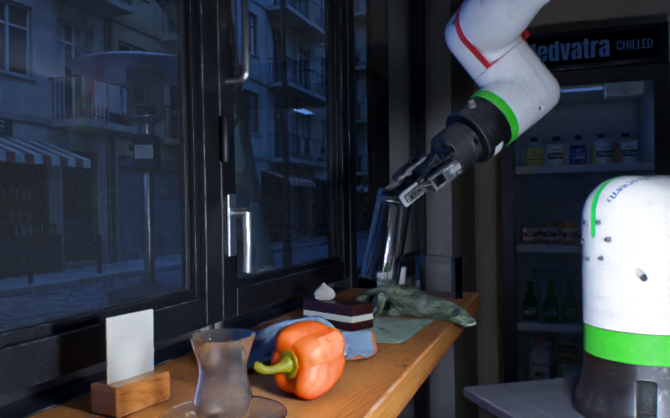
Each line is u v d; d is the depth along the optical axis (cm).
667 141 227.1
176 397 66.6
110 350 61.5
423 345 89.6
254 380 72.5
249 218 97.8
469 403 284.5
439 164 97.8
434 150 103.3
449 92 244.3
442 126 245.4
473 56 104.0
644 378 60.8
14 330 61.8
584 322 67.9
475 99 102.0
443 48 244.8
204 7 93.1
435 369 248.1
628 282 61.6
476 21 97.3
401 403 72.4
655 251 60.2
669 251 59.8
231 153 100.0
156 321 81.2
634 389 61.3
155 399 64.0
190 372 76.8
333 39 151.1
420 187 95.7
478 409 313.9
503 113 100.1
